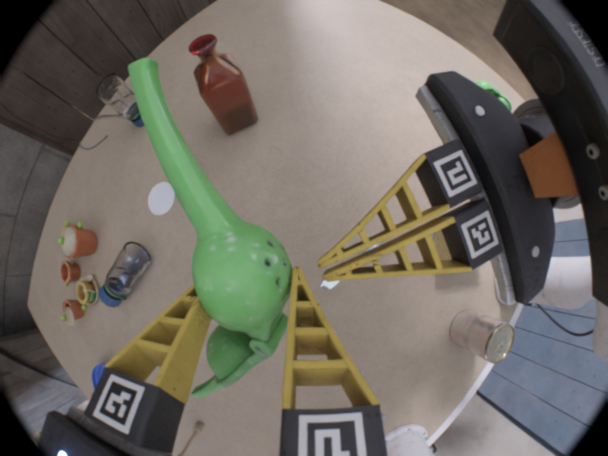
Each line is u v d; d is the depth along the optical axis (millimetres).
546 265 70
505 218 79
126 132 378
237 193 365
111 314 340
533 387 427
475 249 85
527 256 73
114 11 251
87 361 325
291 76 389
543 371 427
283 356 340
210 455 311
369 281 353
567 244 576
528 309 675
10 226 275
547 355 451
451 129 89
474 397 683
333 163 370
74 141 408
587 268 149
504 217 79
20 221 312
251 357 113
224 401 329
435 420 323
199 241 97
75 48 233
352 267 102
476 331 274
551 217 68
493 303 348
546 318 549
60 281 343
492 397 580
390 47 403
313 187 366
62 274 310
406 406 329
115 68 395
